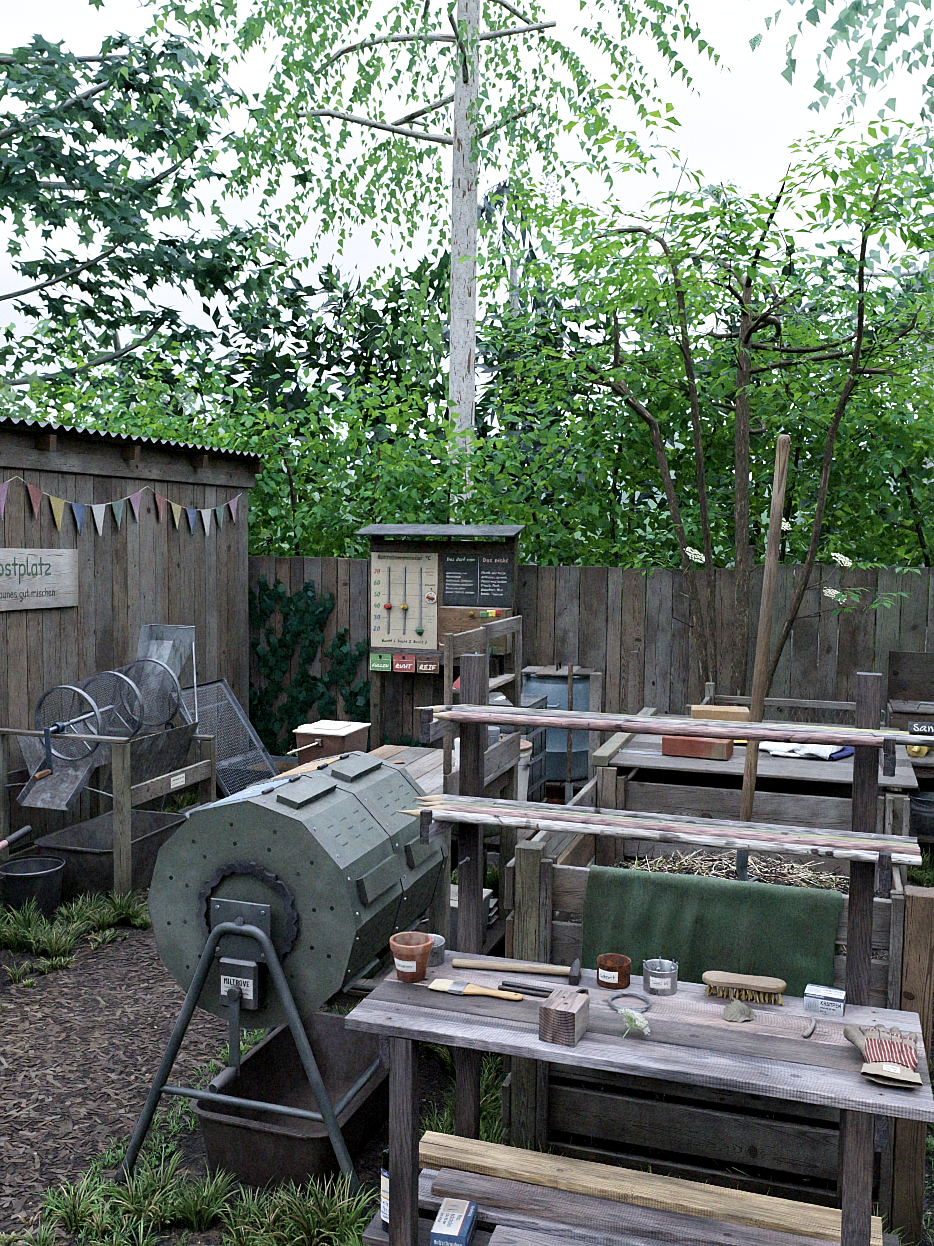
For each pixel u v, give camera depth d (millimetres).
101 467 6107
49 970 4449
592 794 3885
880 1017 2370
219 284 13242
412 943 2589
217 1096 2906
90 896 5246
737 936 2771
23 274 14709
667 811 3892
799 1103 2762
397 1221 2334
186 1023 2918
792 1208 2457
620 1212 2435
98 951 4657
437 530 7095
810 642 6727
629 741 4347
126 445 6284
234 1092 3221
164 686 5767
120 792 5011
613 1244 2380
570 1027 2213
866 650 6633
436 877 3420
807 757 4015
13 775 5352
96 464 6064
